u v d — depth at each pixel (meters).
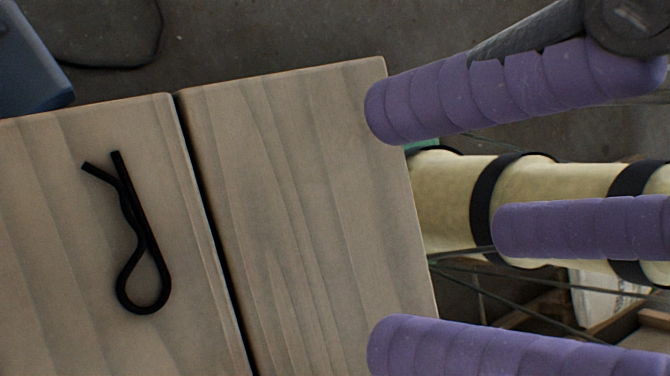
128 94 0.940
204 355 0.209
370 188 0.246
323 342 0.237
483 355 0.079
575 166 0.551
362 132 0.242
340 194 0.238
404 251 0.258
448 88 0.086
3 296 0.173
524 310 0.716
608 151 1.680
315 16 1.125
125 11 0.931
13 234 0.174
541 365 0.072
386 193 0.251
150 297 0.197
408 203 0.258
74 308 0.184
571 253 0.115
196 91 0.203
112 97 0.927
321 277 0.235
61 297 0.182
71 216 0.182
